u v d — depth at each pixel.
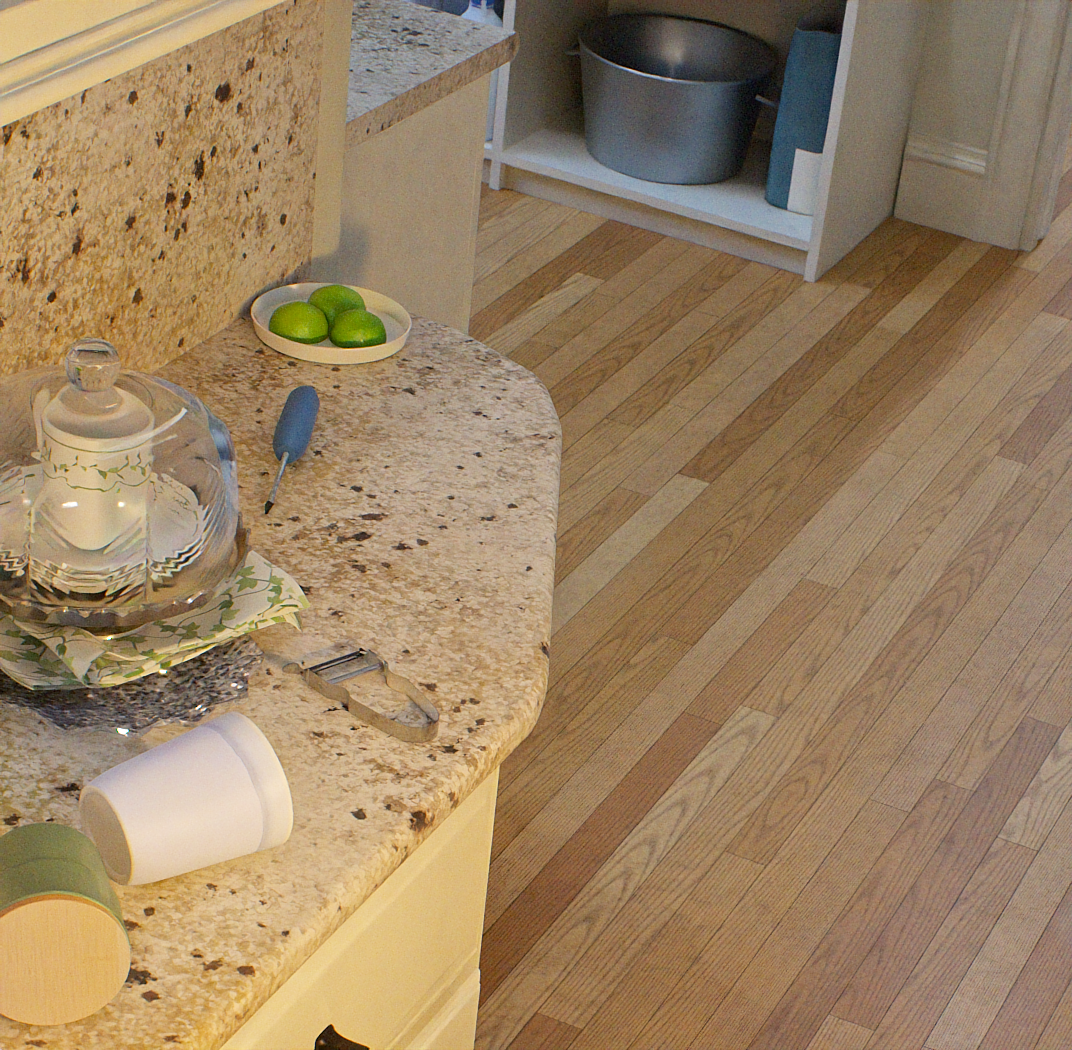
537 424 2.168
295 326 2.211
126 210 2.032
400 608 1.894
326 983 1.662
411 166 2.830
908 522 4.132
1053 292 5.000
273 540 1.948
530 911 3.155
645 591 3.832
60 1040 1.459
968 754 3.592
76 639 1.729
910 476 4.266
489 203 4.957
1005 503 4.236
